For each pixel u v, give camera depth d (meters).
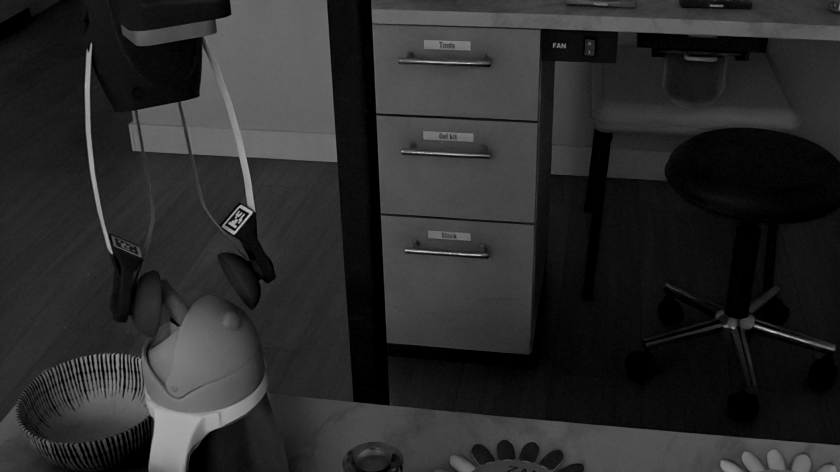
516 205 1.837
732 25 1.610
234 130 0.607
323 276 2.421
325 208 2.738
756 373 2.033
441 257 1.916
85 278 2.436
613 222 2.627
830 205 1.751
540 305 2.268
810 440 1.844
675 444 0.712
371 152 1.098
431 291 1.955
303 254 2.518
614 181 2.843
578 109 2.801
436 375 2.060
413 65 1.750
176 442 0.585
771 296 2.126
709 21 1.615
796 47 2.610
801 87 2.655
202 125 3.043
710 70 1.835
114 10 0.511
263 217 2.700
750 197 1.738
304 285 2.386
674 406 1.948
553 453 0.701
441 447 0.717
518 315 1.944
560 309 2.267
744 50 1.766
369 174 1.103
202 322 0.589
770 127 2.047
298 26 2.840
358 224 1.132
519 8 1.693
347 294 1.181
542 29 1.697
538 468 0.690
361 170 1.100
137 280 0.589
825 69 2.621
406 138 1.816
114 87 0.559
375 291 1.171
